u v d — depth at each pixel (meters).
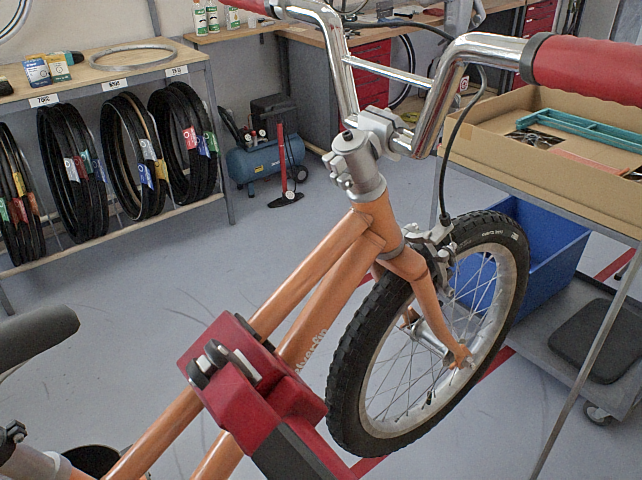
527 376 1.986
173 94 2.629
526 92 2.042
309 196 3.242
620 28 4.931
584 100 1.931
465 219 0.667
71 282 2.586
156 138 2.423
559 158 1.487
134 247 2.830
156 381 2.031
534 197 1.597
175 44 2.641
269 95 3.194
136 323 2.316
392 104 3.966
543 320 2.046
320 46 2.934
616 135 1.766
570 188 1.495
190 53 2.473
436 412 0.881
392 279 0.621
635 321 1.979
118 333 2.266
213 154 2.599
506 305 0.867
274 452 0.347
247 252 2.751
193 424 1.858
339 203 3.155
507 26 4.045
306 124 3.480
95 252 2.803
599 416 1.759
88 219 2.345
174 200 2.908
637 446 1.723
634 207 1.364
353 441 0.714
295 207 3.133
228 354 0.422
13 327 0.345
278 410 0.421
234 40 3.142
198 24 2.813
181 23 2.896
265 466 0.345
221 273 2.605
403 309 0.647
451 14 3.151
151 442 0.476
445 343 0.678
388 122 0.467
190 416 0.485
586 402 1.793
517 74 4.185
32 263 2.379
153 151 2.347
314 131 3.432
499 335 0.905
